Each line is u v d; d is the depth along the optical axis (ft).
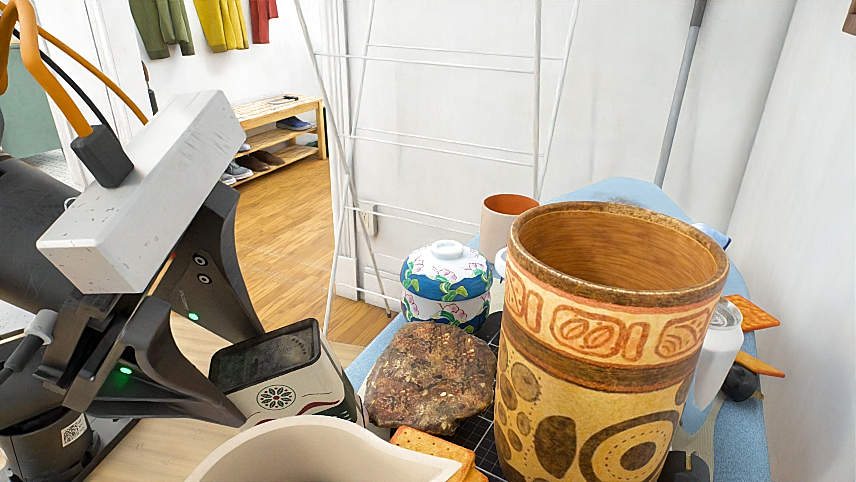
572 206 1.256
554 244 1.287
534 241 1.248
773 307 2.497
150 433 1.672
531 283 1.003
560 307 0.962
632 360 0.956
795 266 2.290
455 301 1.663
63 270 0.548
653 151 4.867
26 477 1.440
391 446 0.735
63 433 1.442
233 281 0.924
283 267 8.133
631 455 1.069
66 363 0.780
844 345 1.567
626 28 4.568
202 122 0.661
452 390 1.419
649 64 4.598
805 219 2.309
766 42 4.166
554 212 1.248
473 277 1.683
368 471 0.766
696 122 4.613
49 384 0.798
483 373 1.442
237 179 10.807
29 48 0.490
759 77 4.278
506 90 5.262
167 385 0.768
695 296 0.906
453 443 1.423
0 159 0.737
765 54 4.200
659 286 1.236
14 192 0.702
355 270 7.088
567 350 0.990
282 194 10.894
